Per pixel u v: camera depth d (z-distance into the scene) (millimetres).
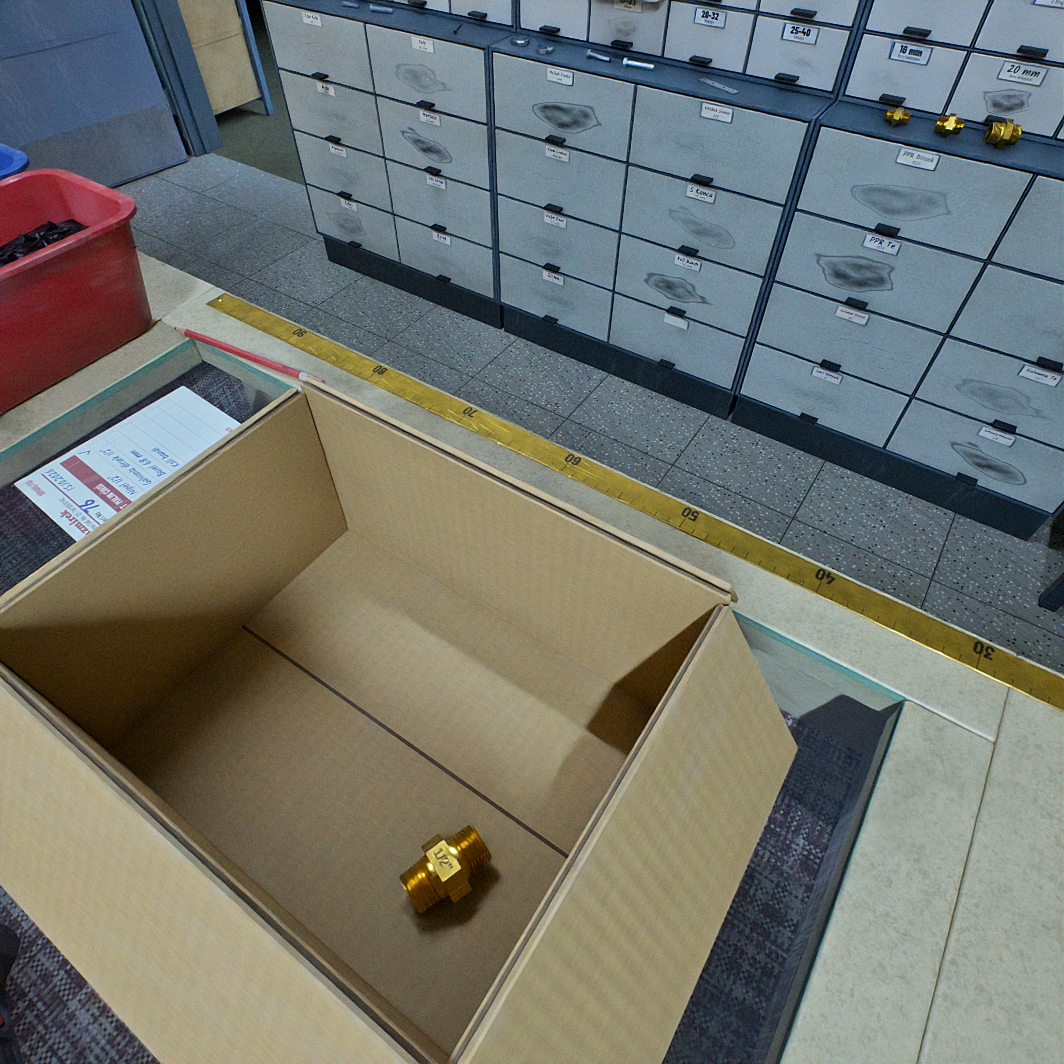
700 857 273
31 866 273
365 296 2339
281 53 1957
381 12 1760
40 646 315
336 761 375
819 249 1467
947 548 1643
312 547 454
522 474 523
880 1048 300
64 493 511
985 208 1254
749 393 1805
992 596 1555
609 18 1514
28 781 263
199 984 231
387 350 2144
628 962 242
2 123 2479
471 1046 196
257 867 341
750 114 1374
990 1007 310
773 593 454
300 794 363
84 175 2749
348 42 1805
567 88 1551
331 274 2428
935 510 1721
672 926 260
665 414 1952
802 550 1639
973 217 1274
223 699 398
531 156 1716
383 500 419
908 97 1306
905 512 1716
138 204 2766
